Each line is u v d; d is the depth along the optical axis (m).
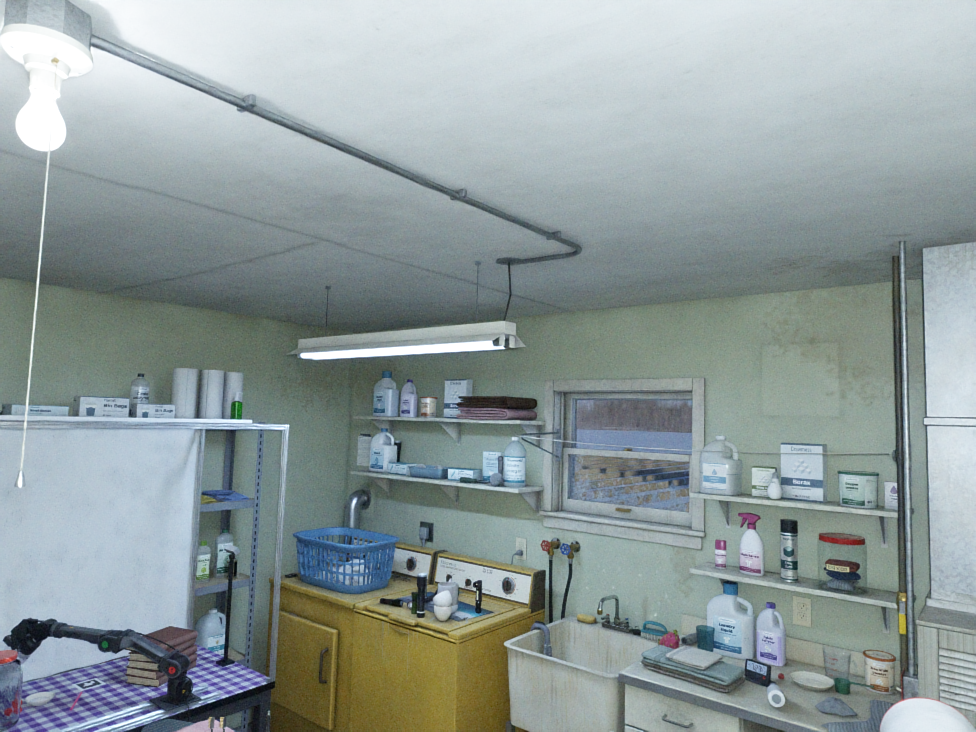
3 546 2.693
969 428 1.997
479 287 2.943
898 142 1.343
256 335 4.041
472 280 2.799
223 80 1.170
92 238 2.287
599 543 3.303
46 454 2.819
